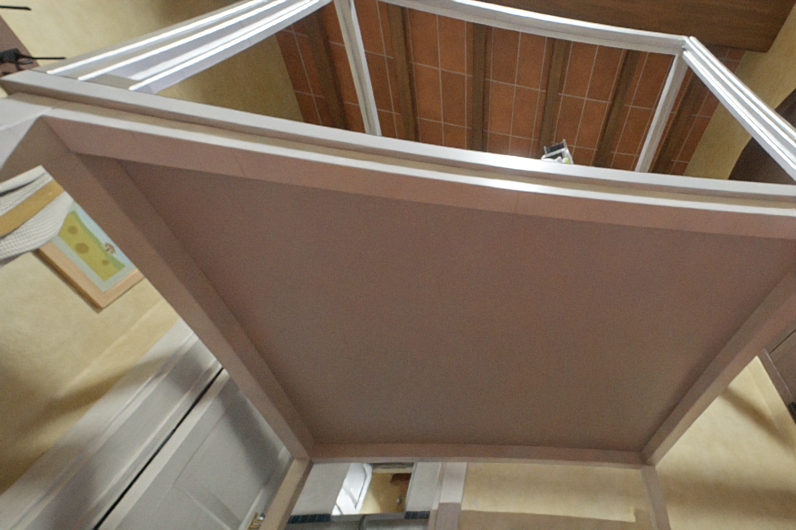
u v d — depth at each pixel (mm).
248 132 519
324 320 781
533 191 532
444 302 749
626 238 643
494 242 644
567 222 617
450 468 1353
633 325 811
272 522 1036
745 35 2065
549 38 2229
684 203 563
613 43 1266
